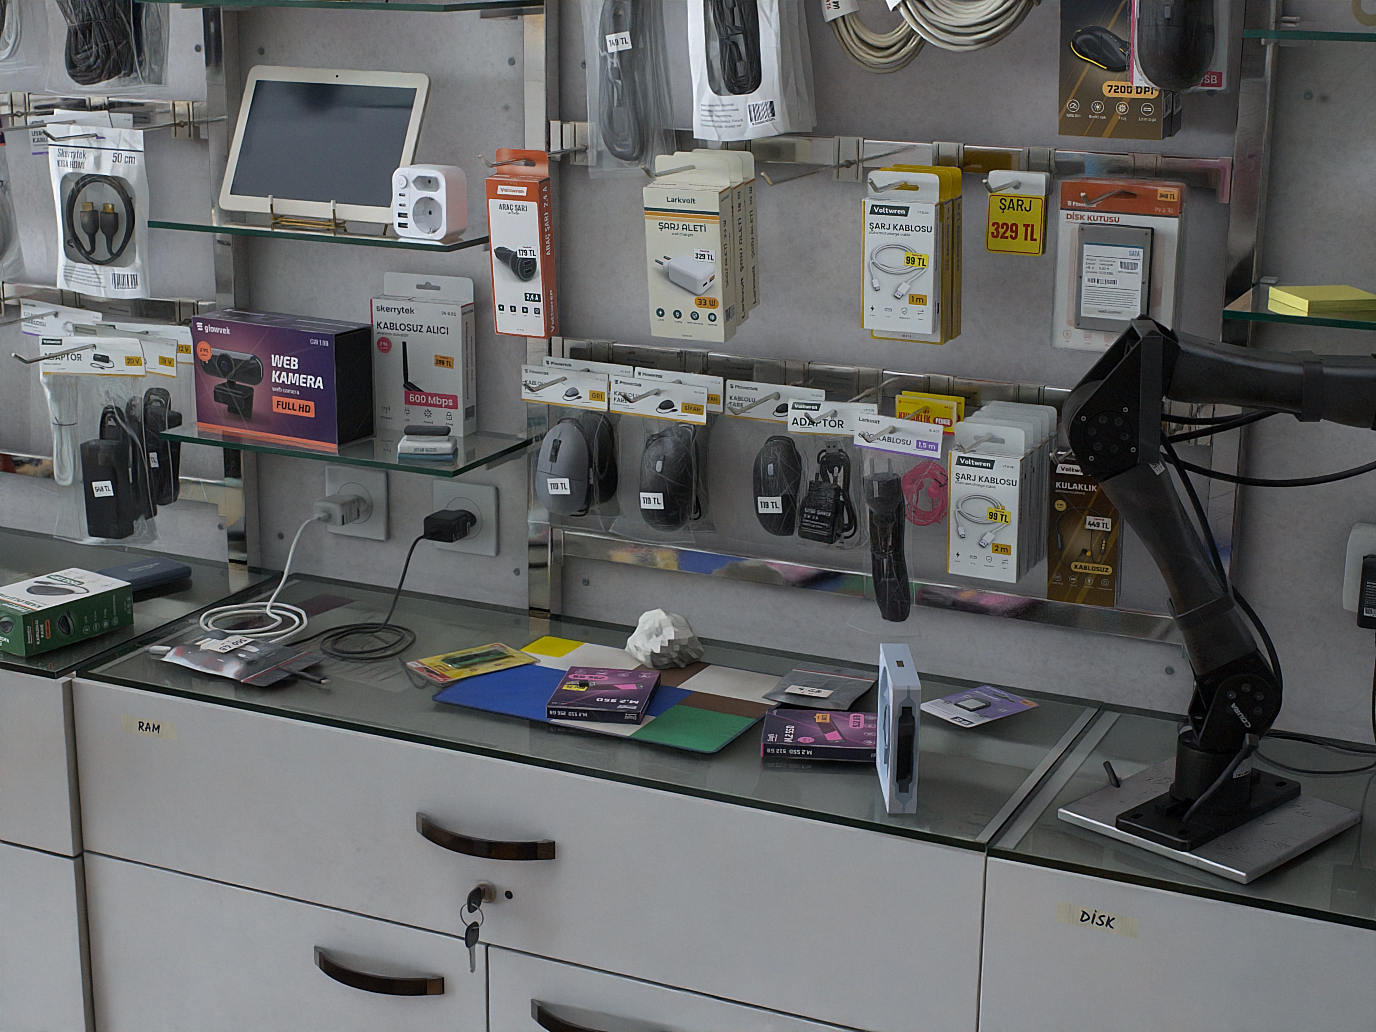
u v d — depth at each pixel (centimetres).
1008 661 229.5
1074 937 186.0
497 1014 215.2
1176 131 204.6
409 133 235.5
